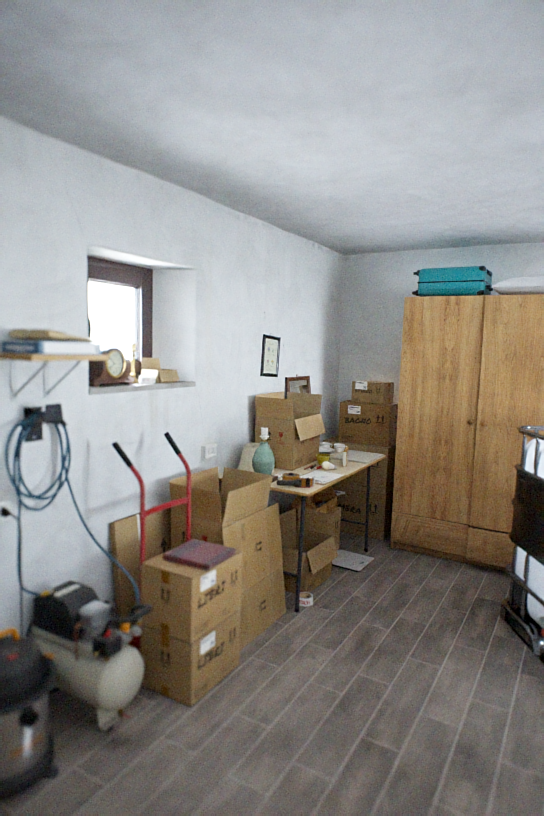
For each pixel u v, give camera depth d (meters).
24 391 2.314
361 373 5.085
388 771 2.129
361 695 2.589
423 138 2.226
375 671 2.784
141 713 2.421
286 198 3.225
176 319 3.291
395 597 3.619
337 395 5.214
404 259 4.786
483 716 2.465
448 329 4.093
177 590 2.440
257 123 2.104
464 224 3.781
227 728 2.341
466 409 4.079
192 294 3.259
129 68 1.718
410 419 4.298
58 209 2.383
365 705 2.518
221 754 2.192
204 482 3.281
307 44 1.544
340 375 5.191
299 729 2.348
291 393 4.203
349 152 2.415
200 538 2.939
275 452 3.782
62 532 2.544
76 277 2.493
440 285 4.157
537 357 3.803
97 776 2.063
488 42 1.515
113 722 2.314
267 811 1.930
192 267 3.205
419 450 4.284
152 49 1.606
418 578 3.929
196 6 1.391
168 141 2.322
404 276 4.798
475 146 2.294
